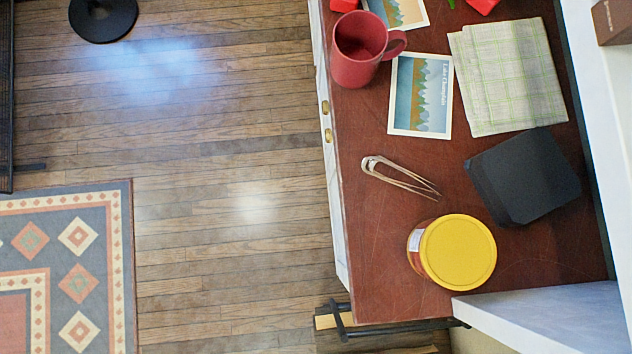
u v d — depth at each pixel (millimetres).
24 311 1334
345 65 539
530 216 538
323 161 1431
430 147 601
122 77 1465
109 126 1437
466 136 605
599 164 264
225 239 1385
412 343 1183
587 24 262
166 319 1343
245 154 1430
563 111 605
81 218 1382
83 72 1465
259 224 1395
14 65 1465
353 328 1175
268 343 1337
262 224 1395
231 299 1356
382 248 578
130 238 1375
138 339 1332
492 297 535
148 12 1504
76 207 1387
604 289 514
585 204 592
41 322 1330
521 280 574
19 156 1416
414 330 768
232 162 1425
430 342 1184
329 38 624
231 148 1433
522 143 552
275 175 1421
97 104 1448
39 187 1397
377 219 584
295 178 1420
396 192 590
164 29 1495
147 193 1404
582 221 588
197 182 1413
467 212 588
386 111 608
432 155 599
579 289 530
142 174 1414
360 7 633
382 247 578
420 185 592
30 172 1408
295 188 1415
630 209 242
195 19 1503
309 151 1436
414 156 599
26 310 1334
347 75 566
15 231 1372
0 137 1346
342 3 601
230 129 1443
